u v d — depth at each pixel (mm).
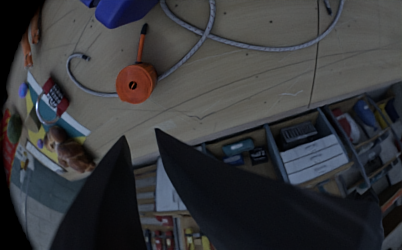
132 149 317
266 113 296
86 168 263
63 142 183
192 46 160
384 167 828
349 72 221
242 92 240
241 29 151
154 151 342
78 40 84
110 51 126
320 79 235
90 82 146
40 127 128
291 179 1136
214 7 118
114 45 122
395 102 1370
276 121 1681
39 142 148
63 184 939
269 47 173
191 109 251
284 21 143
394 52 151
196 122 282
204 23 137
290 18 139
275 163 1510
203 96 233
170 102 228
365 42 154
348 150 1556
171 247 1409
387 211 843
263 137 1659
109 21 55
